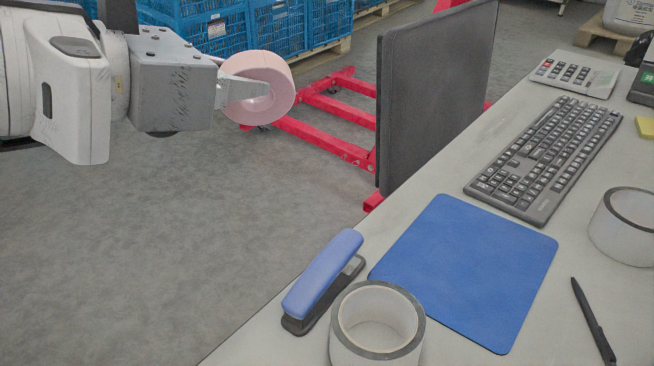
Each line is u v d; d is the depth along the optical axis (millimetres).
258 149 2191
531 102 1002
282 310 561
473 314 554
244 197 1904
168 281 1546
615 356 501
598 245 647
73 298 1486
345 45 3079
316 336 533
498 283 593
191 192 1926
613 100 1014
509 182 737
